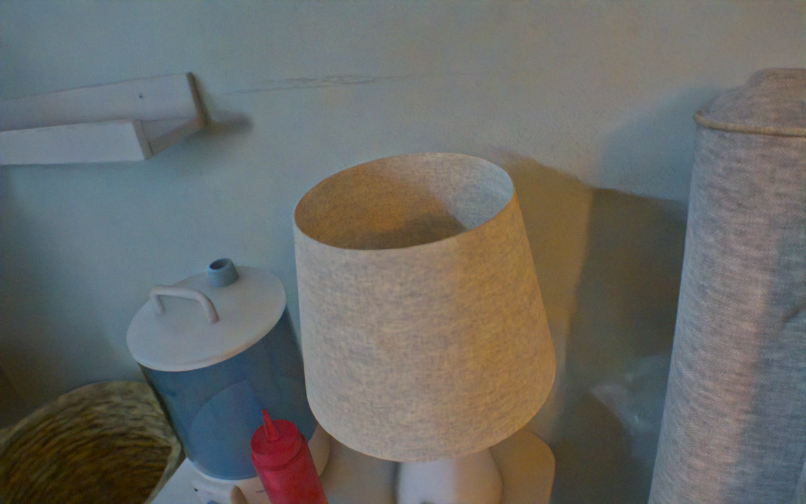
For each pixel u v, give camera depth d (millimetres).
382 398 399
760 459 388
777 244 335
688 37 419
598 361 622
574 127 494
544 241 567
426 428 402
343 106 569
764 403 373
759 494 398
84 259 894
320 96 572
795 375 357
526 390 424
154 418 963
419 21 494
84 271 914
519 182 543
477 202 504
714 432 397
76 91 680
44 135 604
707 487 414
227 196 695
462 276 366
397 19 500
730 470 401
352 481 644
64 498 965
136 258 836
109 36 629
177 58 611
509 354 403
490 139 530
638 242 529
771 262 340
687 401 412
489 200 489
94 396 953
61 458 956
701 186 367
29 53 693
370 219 534
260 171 654
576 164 512
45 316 1060
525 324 413
